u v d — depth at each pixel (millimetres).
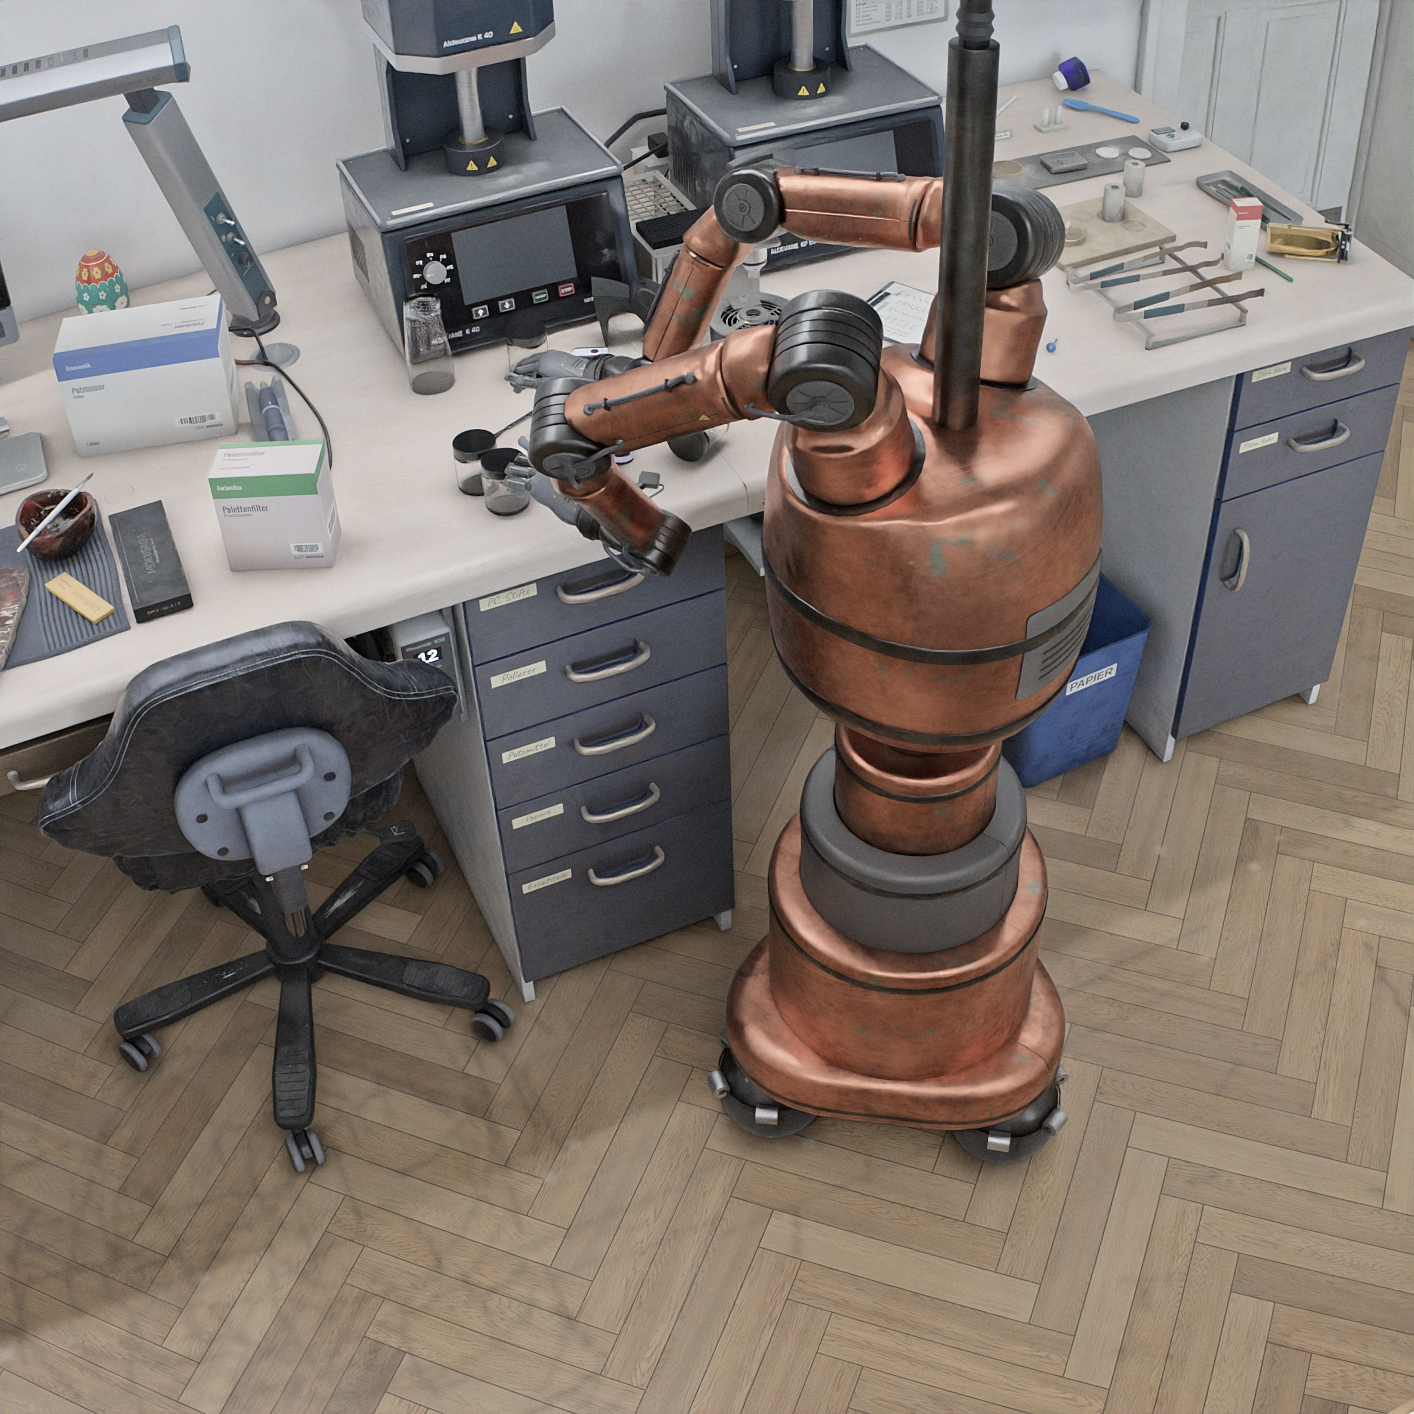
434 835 3246
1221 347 2630
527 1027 2921
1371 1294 2477
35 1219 2650
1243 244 2770
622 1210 2658
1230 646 3141
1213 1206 2612
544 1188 2690
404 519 2366
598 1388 2437
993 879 2333
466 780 2791
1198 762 3315
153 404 2476
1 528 2395
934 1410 2392
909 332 2662
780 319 1809
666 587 2483
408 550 2316
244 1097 2825
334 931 2934
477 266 2597
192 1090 2836
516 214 2588
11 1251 2605
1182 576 3058
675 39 3018
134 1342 2492
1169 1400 2379
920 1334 2483
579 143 2697
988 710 2032
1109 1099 2770
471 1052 2885
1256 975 2937
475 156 2607
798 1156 2720
